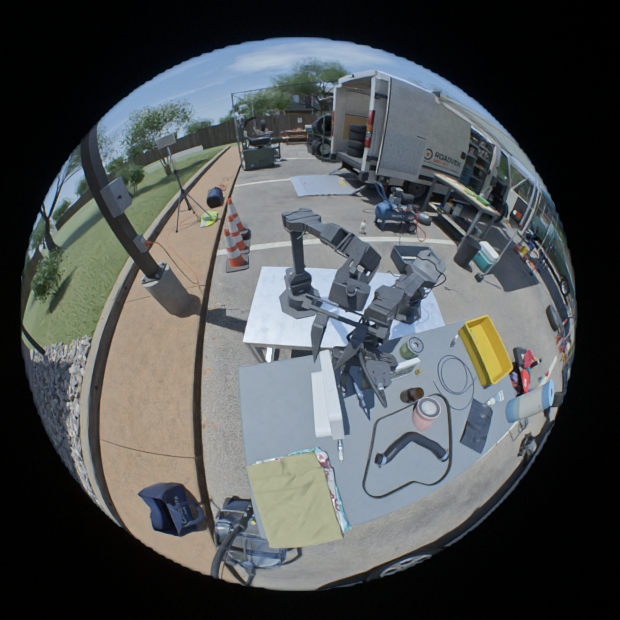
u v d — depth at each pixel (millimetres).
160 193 3733
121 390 1083
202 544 478
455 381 541
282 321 822
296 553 557
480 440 389
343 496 374
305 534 283
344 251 315
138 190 4803
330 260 1983
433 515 600
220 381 1277
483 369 507
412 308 763
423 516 624
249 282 1818
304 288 789
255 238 2252
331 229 323
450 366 575
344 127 2860
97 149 319
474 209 3576
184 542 443
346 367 384
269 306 869
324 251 2073
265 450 459
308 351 1408
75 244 3162
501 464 638
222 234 2350
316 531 290
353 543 588
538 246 3530
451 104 905
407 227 2296
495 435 383
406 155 1998
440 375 560
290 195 3041
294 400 543
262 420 509
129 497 566
